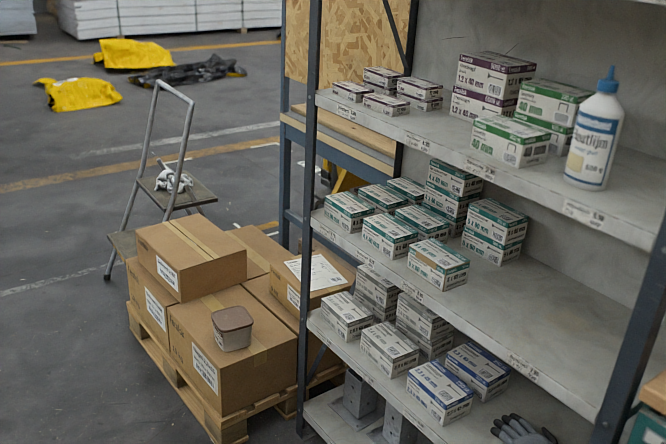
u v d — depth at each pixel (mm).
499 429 1413
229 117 5214
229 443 1968
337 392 2050
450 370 1591
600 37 1241
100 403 2125
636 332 939
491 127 1129
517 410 1505
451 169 1532
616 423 1006
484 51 1366
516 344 1189
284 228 2875
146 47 6681
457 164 1170
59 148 4353
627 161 1167
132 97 5631
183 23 8453
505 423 1463
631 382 965
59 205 3521
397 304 1714
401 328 1715
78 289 2755
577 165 1019
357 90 1440
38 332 2462
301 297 1801
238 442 1981
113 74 6388
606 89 958
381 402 2017
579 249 1397
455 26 1545
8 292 2703
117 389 2192
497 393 1545
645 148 1217
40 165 4050
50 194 3649
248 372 1900
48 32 8379
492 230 1450
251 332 1912
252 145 4603
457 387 1467
